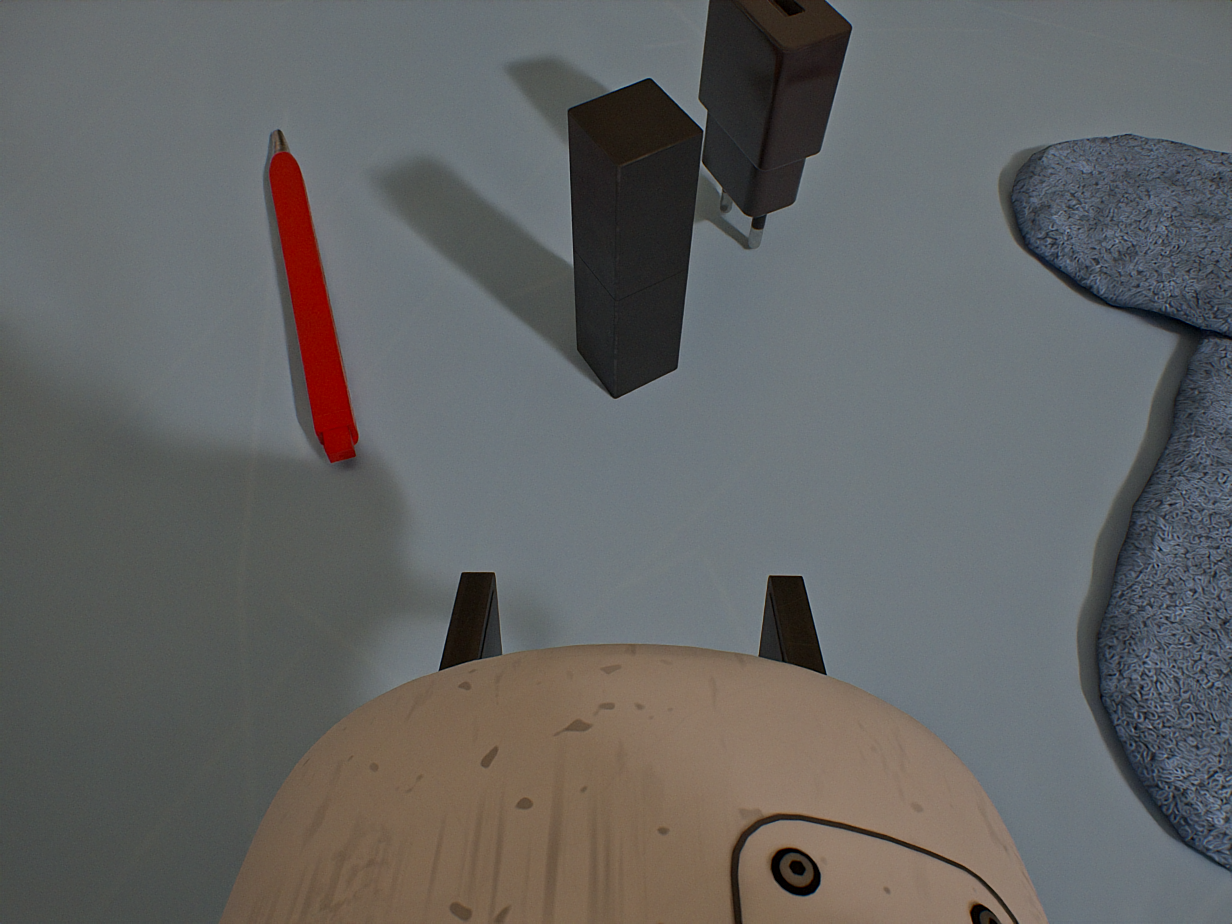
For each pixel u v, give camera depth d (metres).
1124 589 0.220
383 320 0.271
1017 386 0.258
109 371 0.261
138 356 0.264
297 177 0.294
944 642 0.219
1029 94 0.326
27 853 0.194
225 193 0.299
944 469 0.244
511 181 0.303
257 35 0.344
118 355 0.264
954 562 0.230
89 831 0.196
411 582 0.227
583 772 0.071
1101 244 0.276
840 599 0.224
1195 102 0.324
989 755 0.205
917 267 0.282
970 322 0.271
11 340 0.267
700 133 0.193
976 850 0.075
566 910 0.062
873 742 0.079
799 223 0.293
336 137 0.314
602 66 0.335
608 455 0.246
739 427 0.251
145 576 0.227
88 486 0.241
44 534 0.234
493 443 0.248
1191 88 0.328
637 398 0.256
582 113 0.196
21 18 0.349
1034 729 0.208
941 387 0.258
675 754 0.073
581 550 0.231
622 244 0.206
